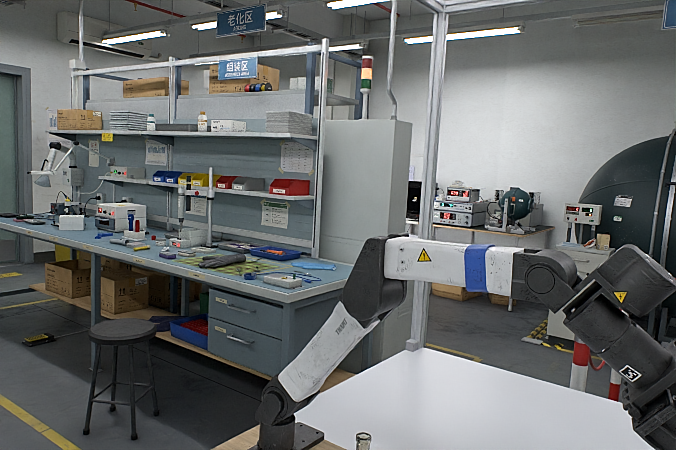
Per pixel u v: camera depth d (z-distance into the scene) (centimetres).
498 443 102.0
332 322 80.5
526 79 590.3
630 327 59.2
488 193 624.5
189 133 315.2
